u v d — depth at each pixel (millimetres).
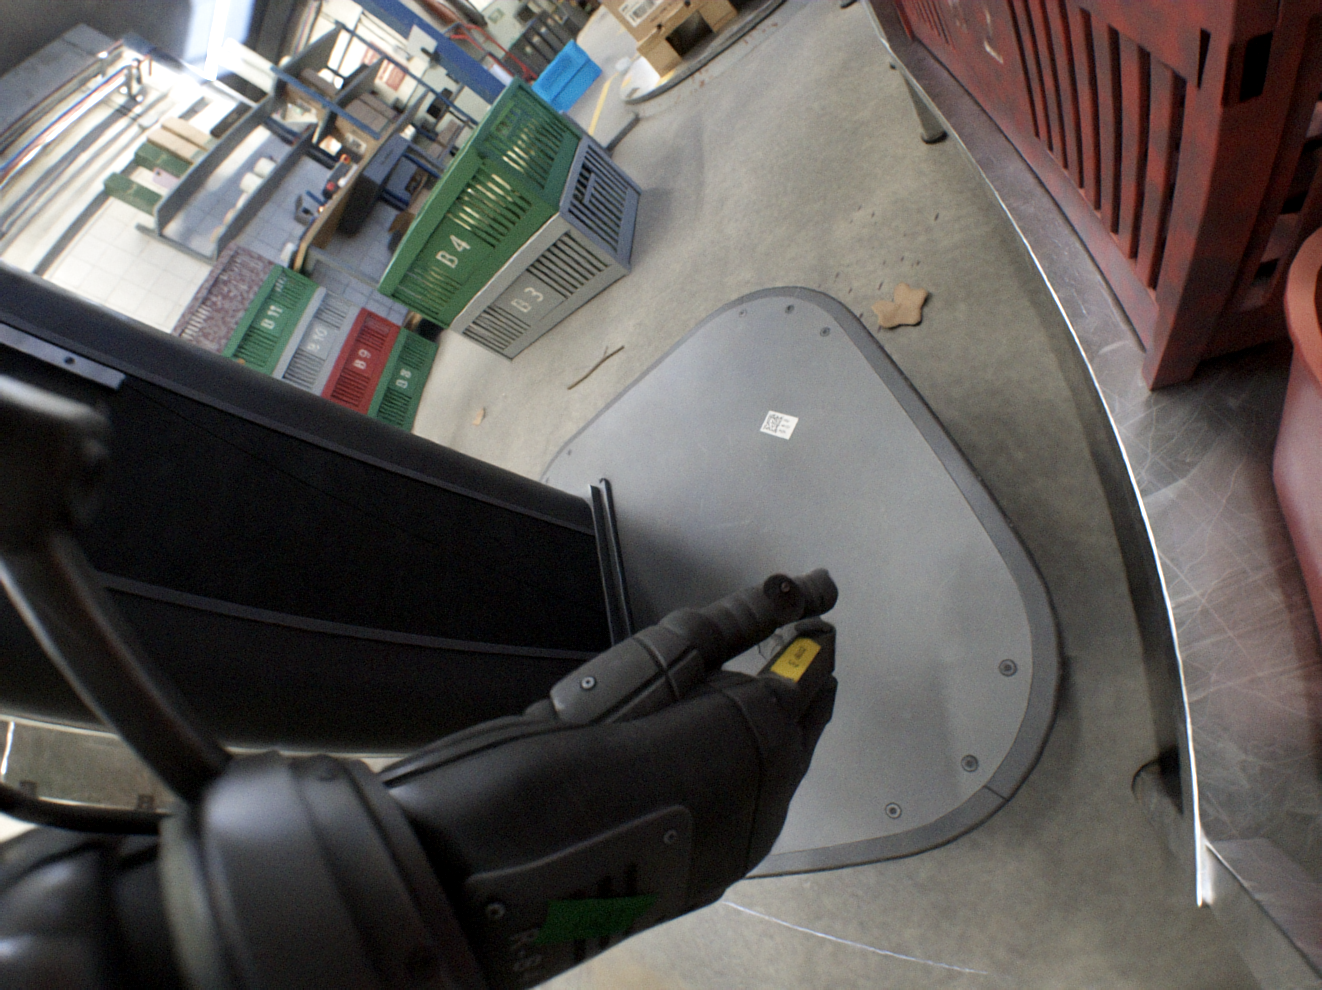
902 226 584
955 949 274
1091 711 288
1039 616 177
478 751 66
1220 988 133
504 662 258
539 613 300
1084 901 230
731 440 347
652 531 373
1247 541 152
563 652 295
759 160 891
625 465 428
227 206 1881
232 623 158
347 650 193
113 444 144
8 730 633
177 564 149
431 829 53
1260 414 158
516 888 51
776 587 116
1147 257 170
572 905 54
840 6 893
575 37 5387
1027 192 293
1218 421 175
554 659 288
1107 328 232
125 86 1391
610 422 471
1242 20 51
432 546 264
